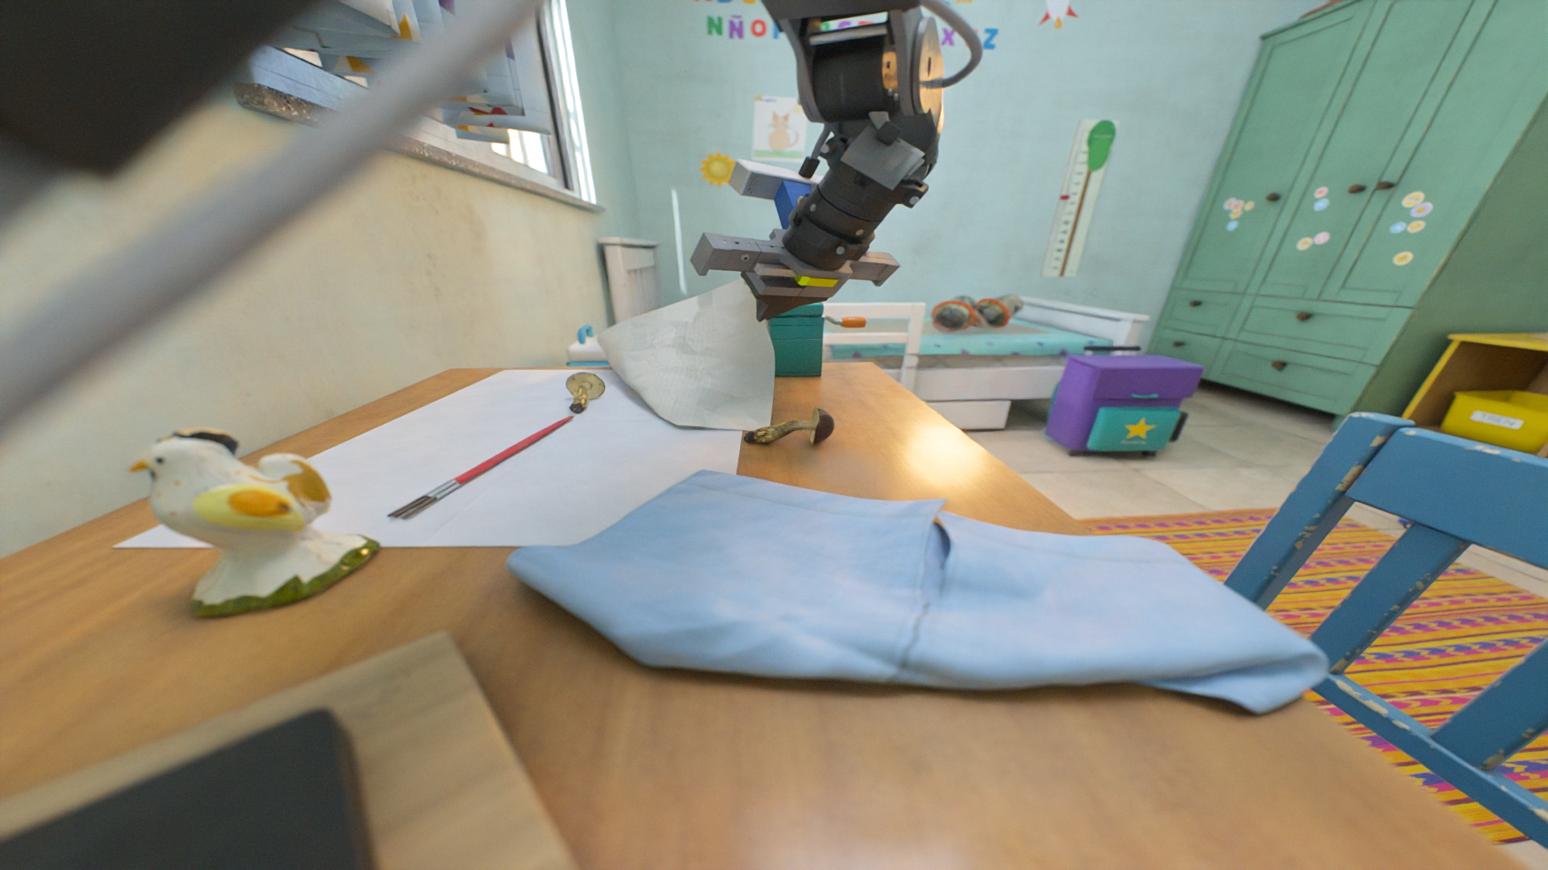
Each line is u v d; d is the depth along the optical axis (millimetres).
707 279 2401
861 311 1633
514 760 136
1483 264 1598
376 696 154
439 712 149
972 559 215
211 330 383
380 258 572
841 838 130
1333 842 130
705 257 376
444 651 172
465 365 745
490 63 63
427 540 263
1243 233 2198
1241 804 138
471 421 447
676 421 428
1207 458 1688
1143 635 177
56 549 256
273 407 432
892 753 152
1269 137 2078
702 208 2251
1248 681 169
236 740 127
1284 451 1748
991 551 229
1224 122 2230
